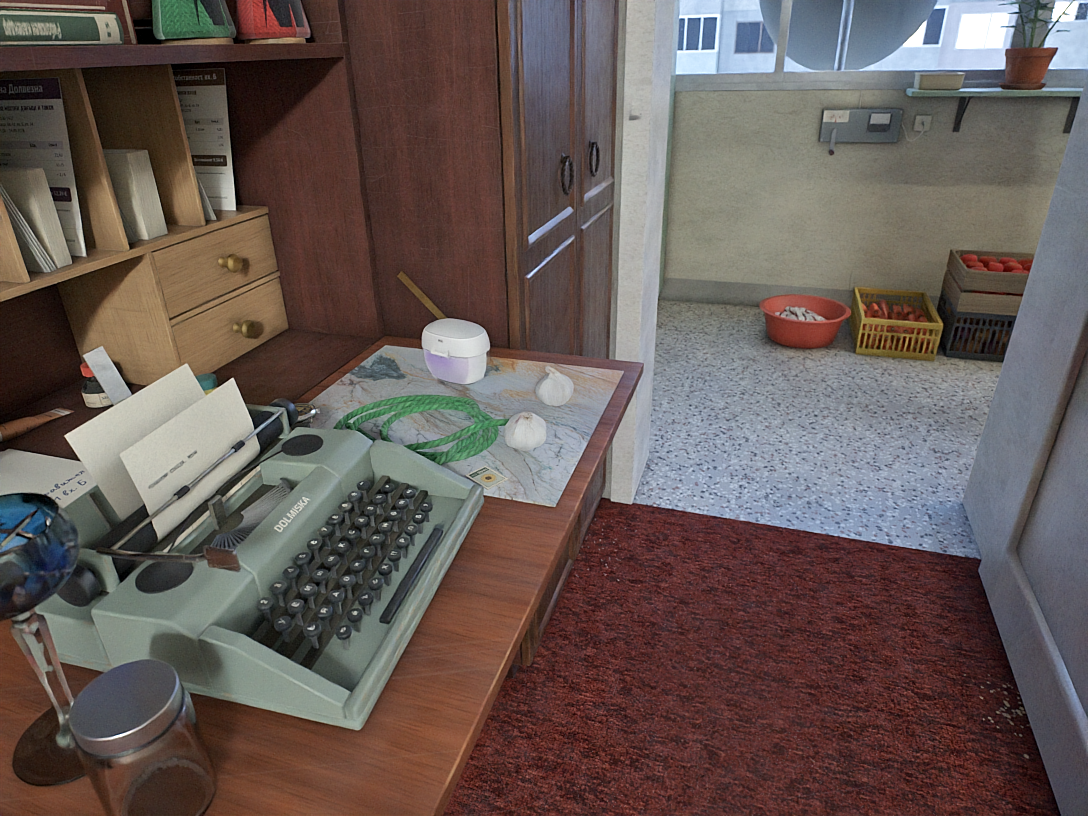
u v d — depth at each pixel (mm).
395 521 673
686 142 3321
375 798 457
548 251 1225
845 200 3205
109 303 1006
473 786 1278
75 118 848
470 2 937
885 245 3231
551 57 1114
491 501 756
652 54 1528
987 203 3028
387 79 1019
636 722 1389
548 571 658
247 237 1122
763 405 2583
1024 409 1641
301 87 1047
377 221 1125
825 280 3382
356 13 993
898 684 1449
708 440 2368
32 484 796
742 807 1226
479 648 571
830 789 1250
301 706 499
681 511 2013
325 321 1220
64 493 777
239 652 491
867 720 1375
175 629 499
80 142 861
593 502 1891
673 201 3456
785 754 1315
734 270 3503
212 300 1070
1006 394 1769
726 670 1498
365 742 495
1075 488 1318
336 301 1194
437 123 1024
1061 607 1312
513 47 957
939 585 1708
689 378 2810
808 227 3306
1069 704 1196
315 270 1181
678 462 2250
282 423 749
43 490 784
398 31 985
